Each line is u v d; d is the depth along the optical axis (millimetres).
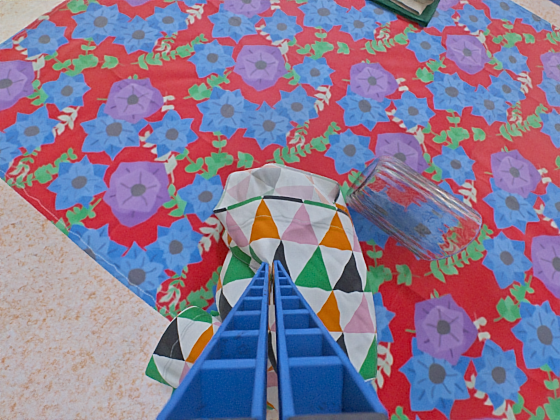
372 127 244
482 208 230
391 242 214
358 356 146
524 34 298
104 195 206
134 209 205
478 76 273
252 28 267
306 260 144
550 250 224
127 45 249
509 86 273
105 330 180
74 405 167
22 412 164
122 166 214
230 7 273
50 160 211
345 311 145
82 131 220
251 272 149
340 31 275
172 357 146
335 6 285
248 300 74
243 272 150
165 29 258
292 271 140
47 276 187
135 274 192
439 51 279
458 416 182
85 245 194
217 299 159
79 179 208
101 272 191
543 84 278
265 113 239
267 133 234
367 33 278
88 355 175
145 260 195
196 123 230
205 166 220
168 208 207
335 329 144
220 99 240
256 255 130
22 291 183
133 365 176
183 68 246
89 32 249
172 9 266
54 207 200
